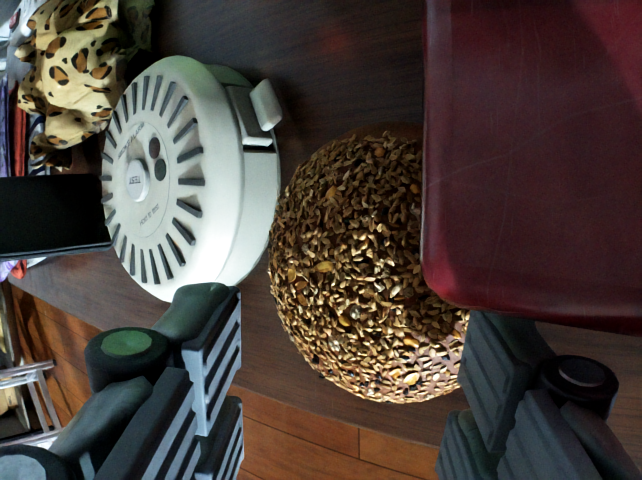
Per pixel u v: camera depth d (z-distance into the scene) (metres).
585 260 0.053
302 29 0.214
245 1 0.237
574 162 0.053
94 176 0.366
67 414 2.369
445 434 0.108
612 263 0.051
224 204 0.207
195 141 0.207
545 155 0.055
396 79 0.186
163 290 0.238
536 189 0.057
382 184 0.129
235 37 0.243
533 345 0.080
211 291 0.094
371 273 0.128
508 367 0.077
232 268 0.233
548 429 0.058
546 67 0.054
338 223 0.132
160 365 0.069
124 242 0.255
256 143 0.216
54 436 2.129
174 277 0.228
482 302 0.065
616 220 0.050
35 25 0.338
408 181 0.125
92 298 0.390
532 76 0.055
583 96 0.051
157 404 0.059
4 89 0.403
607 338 0.142
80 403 2.165
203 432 0.080
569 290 0.055
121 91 0.284
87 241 0.324
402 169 0.128
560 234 0.055
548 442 0.057
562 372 0.070
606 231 0.051
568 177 0.054
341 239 0.132
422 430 0.192
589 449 0.054
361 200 0.131
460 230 0.064
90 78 0.284
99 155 0.358
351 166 0.137
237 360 0.101
